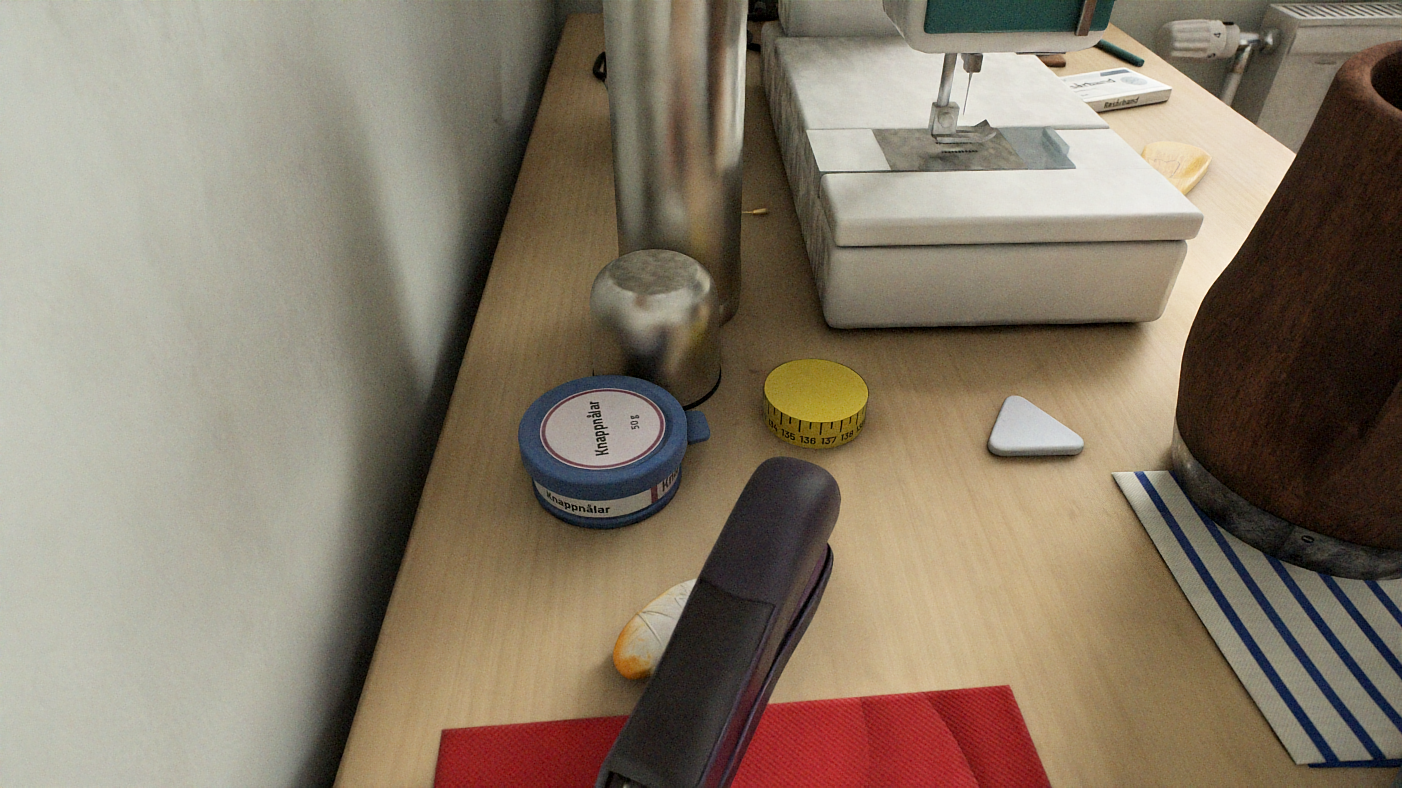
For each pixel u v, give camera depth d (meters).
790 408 0.412
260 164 0.282
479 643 0.329
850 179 0.478
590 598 0.345
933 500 0.386
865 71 0.618
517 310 0.509
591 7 1.026
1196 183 0.635
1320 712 0.302
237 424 0.264
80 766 0.192
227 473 0.257
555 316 0.504
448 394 0.507
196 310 0.242
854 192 0.465
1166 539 0.365
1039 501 0.385
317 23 0.331
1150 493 0.386
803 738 0.297
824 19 0.678
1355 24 0.973
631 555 0.362
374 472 0.381
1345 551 0.336
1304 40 0.979
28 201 0.180
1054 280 0.465
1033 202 0.455
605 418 0.386
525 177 0.652
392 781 0.287
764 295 0.521
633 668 0.305
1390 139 0.274
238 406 0.264
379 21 0.402
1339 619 0.334
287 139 0.302
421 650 0.326
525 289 0.527
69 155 0.193
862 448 0.413
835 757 0.292
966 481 0.396
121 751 0.206
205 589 0.244
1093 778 0.286
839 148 0.511
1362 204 0.286
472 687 0.314
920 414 0.433
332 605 0.332
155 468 0.222
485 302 0.516
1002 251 0.455
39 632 0.180
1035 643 0.327
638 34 0.389
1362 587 0.346
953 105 0.494
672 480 0.383
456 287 0.532
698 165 0.425
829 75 0.612
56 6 0.190
